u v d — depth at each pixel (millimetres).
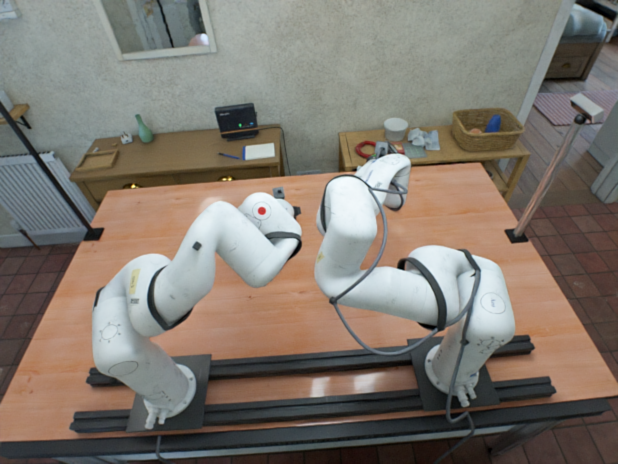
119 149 1737
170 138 1780
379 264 1133
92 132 1818
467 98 1796
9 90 1624
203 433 820
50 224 2197
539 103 3396
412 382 875
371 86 1724
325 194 701
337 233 592
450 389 638
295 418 817
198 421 793
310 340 966
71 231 2250
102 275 1158
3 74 1567
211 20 1468
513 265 1103
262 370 875
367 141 1783
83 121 1769
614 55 4163
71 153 1903
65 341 997
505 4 1476
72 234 2350
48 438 820
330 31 1527
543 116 3244
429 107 1824
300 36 1536
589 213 2362
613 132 2581
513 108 1850
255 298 1069
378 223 1259
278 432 814
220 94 1712
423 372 845
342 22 1503
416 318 614
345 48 1584
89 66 1572
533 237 2242
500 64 1671
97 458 1173
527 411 815
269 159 1607
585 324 1814
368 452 1473
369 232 590
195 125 1827
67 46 1502
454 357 719
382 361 875
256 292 1083
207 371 873
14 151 1870
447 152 1712
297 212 1142
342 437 803
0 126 1756
